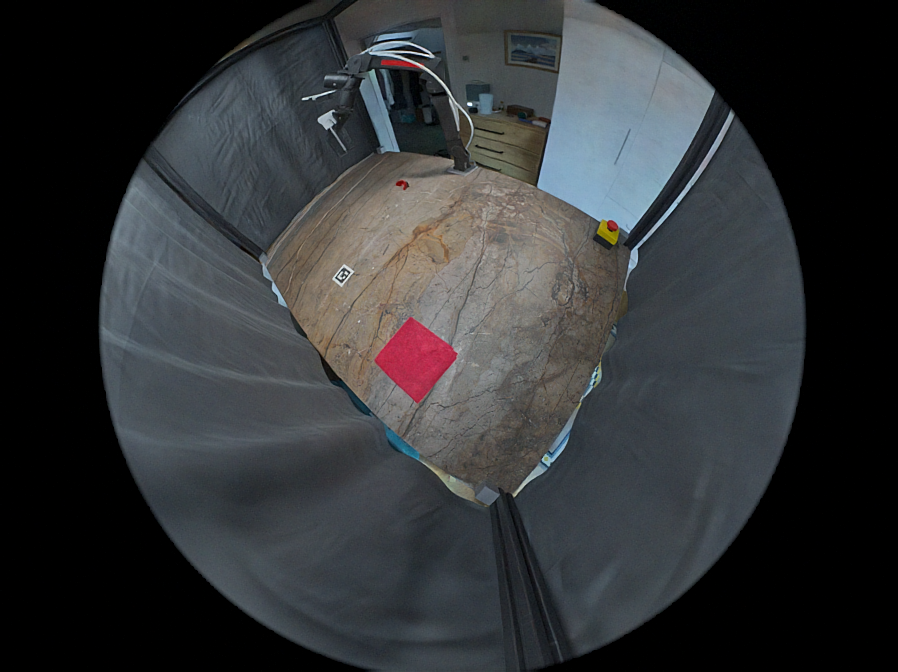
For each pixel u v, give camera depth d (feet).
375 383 1.429
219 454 0.212
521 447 1.190
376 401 1.387
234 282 0.998
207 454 0.170
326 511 0.417
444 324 1.513
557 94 1.559
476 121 3.491
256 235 1.910
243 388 0.537
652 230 2.472
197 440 0.171
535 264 1.591
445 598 0.238
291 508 0.325
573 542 0.382
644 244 1.403
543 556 0.424
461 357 1.427
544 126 2.787
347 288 1.716
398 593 0.204
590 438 0.912
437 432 1.284
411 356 1.433
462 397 1.343
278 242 2.203
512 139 3.498
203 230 0.851
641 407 0.622
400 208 1.973
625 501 0.377
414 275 1.670
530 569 0.343
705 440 0.199
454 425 1.289
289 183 1.875
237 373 0.585
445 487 1.117
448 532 0.677
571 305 1.453
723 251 0.275
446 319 1.523
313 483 0.500
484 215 1.812
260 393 0.626
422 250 1.744
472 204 1.878
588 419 1.031
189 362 0.307
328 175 2.315
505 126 3.232
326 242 1.971
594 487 0.599
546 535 0.532
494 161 4.505
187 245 0.509
